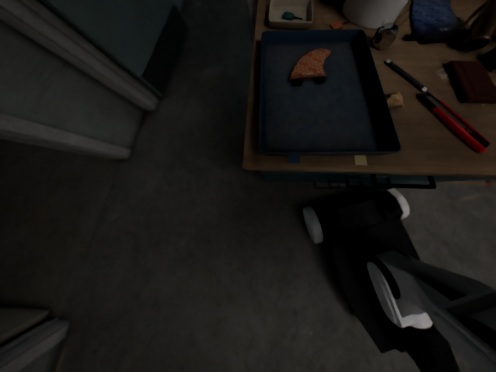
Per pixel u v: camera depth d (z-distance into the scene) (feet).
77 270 2.870
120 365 2.428
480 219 3.051
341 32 1.095
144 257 2.924
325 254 2.892
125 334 2.552
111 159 3.613
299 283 2.748
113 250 2.972
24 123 2.083
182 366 2.412
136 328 2.576
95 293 2.747
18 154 3.696
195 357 2.445
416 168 0.845
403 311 1.818
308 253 2.902
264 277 2.786
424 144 0.893
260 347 2.472
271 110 0.978
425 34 1.154
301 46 1.170
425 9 1.266
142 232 3.071
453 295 1.389
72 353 2.484
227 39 4.952
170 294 2.725
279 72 1.085
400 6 1.101
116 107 3.328
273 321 2.578
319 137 0.908
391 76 1.068
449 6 1.285
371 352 2.431
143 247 2.981
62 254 2.963
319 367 2.384
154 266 2.872
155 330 2.563
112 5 2.792
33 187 3.417
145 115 4.015
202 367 2.405
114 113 3.290
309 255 2.891
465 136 0.873
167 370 2.400
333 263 2.434
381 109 0.899
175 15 4.486
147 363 2.430
